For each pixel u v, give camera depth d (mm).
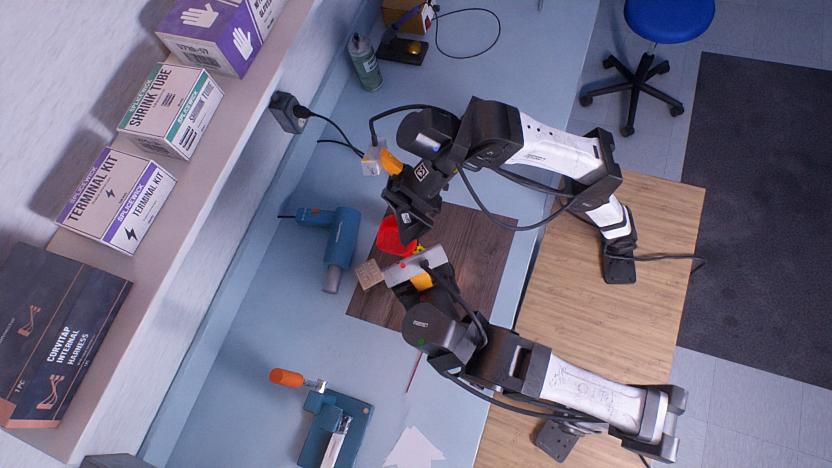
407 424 1000
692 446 1668
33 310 558
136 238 646
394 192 727
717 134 2109
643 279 1082
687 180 2049
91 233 601
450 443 972
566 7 1372
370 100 1350
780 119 2090
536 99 1265
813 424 1635
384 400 1026
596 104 2271
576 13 1358
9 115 593
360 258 1164
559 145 690
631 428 564
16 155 613
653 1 1758
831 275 1809
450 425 986
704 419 1694
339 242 1116
